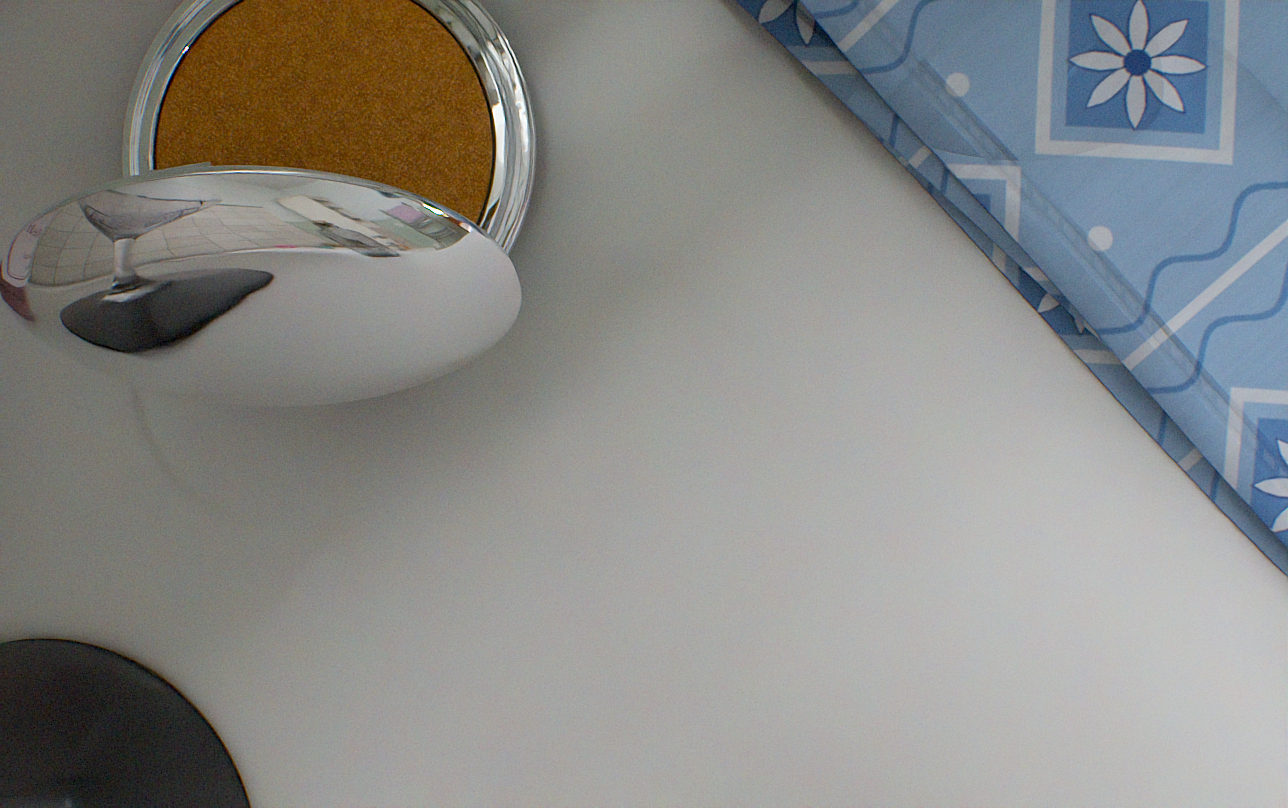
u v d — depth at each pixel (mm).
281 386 217
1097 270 220
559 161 242
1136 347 220
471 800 246
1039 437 233
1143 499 232
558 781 244
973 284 234
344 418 248
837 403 237
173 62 239
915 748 236
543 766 244
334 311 194
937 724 236
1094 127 220
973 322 234
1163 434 229
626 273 241
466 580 245
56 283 184
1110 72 220
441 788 246
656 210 241
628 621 242
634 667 242
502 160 232
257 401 224
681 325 240
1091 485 232
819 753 238
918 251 235
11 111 254
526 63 243
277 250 178
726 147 239
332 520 248
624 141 241
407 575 247
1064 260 221
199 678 251
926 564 236
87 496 254
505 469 244
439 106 234
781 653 239
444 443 245
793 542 238
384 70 235
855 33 218
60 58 253
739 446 239
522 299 244
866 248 236
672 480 241
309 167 237
